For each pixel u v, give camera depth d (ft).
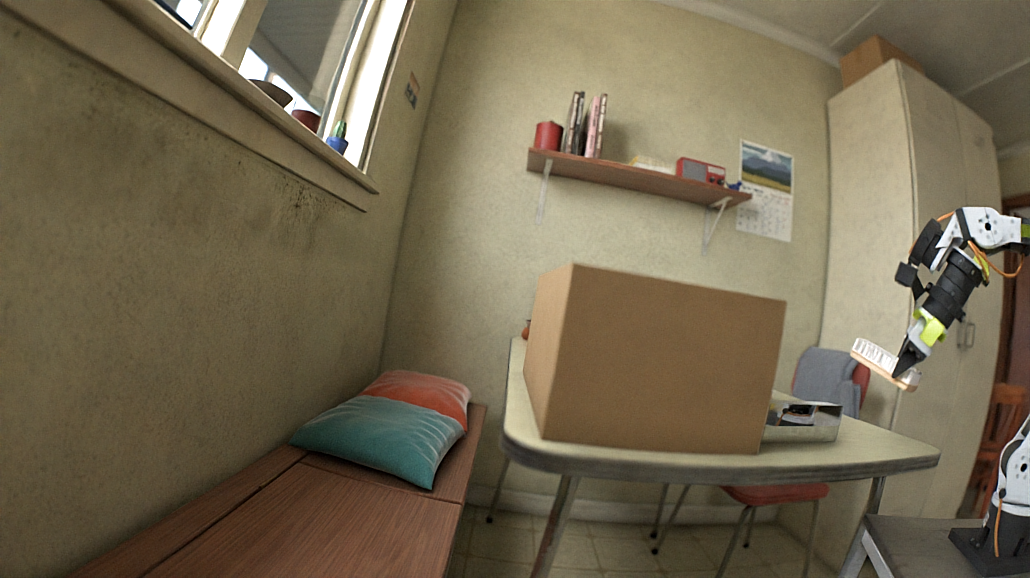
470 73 5.435
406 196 5.239
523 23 5.474
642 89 5.385
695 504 5.029
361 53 3.614
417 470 2.582
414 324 5.244
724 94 5.369
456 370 5.202
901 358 1.288
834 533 3.596
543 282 2.306
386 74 3.702
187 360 1.709
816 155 5.296
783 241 5.228
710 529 4.790
